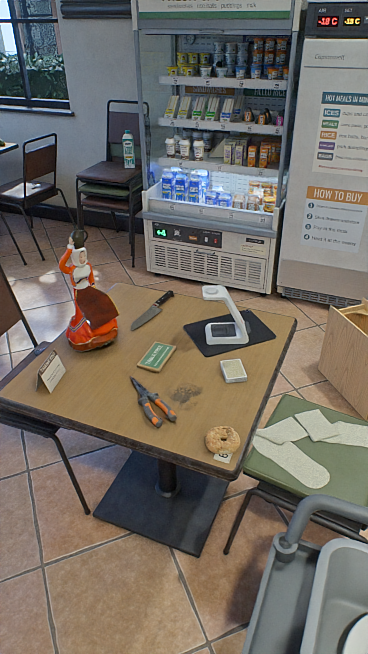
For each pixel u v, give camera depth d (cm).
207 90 312.8
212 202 311.6
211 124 290.5
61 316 303.6
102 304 146.0
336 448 151.6
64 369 145.4
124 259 370.3
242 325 153.7
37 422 168.8
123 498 188.3
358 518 80.7
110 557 170.8
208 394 136.4
